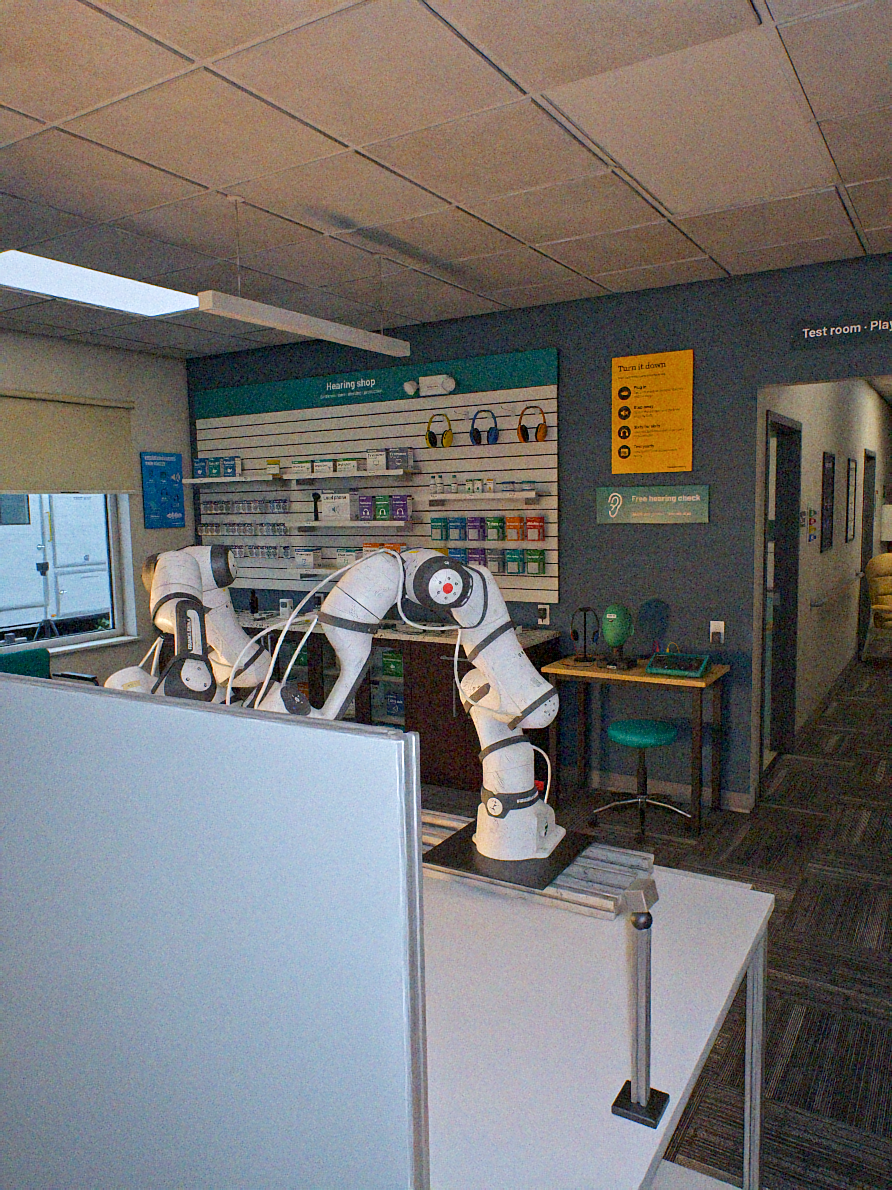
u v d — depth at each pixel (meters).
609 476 4.681
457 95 2.294
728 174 2.927
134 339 5.512
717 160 2.804
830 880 3.666
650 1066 1.197
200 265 3.875
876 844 4.033
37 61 2.077
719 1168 2.105
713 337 4.317
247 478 5.783
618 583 4.717
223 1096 0.637
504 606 1.730
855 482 7.703
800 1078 2.424
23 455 5.219
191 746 0.615
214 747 0.603
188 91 2.242
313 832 0.563
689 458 4.431
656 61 2.161
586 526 4.781
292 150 2.627
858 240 3.675
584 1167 1.018
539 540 4.823
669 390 4.449
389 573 1.612
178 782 0.626
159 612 1.812
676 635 4.576
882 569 8.305
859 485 8.096
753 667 4.412
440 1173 1.013
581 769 4.870
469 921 1.621
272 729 0.572
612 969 1.446
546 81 2.228
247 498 6.081
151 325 5.101
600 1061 1.210
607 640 4.378
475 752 4.747
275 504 5.895
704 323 4.333
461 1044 1.254
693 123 2.523
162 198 3.011
